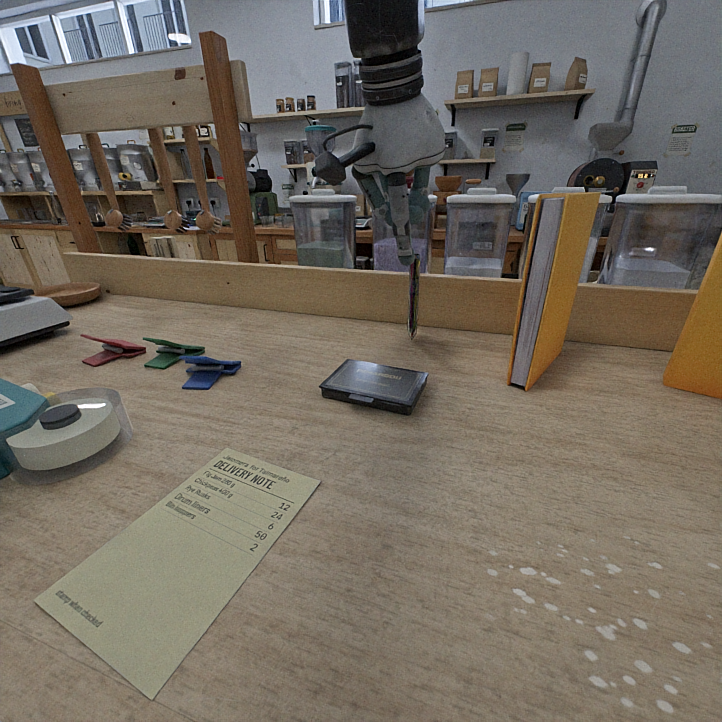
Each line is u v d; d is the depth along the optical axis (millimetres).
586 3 2113
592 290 506
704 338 383
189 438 337
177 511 260
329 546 234
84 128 756
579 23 2157
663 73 2137
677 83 2136
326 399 399
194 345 518
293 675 172
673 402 388
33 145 3827
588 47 2189
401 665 175
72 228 840
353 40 287
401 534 242
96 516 257
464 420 361
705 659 177
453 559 225
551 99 2284
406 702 162
